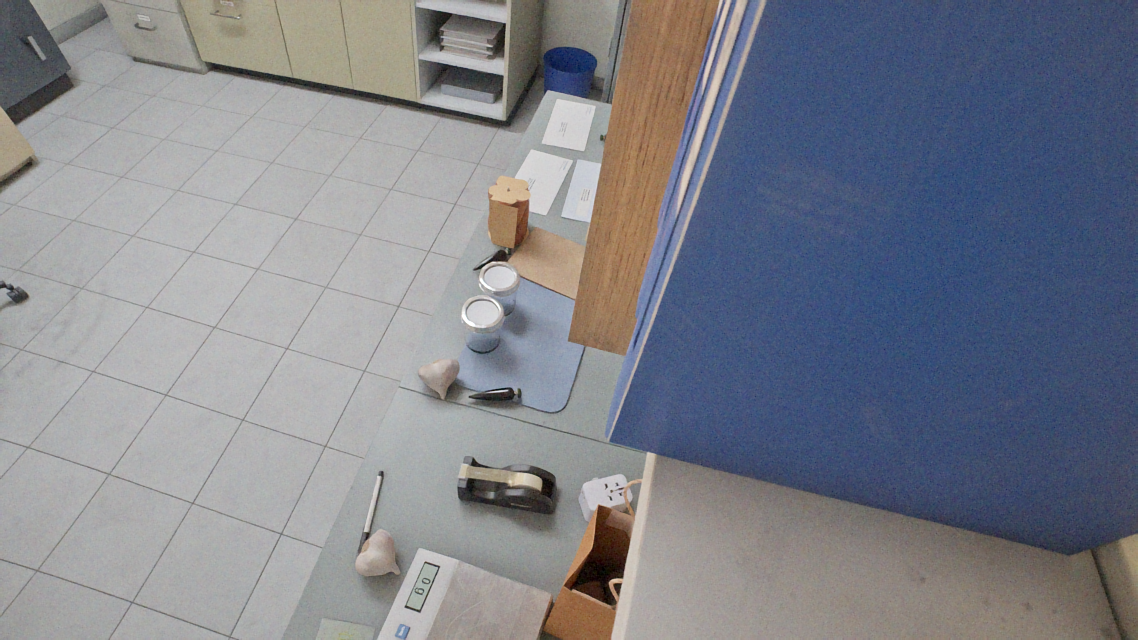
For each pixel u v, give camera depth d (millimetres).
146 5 2760
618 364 1127
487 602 815
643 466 1006
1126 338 176
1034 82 127
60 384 1883
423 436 994
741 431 270
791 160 160
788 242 182
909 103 139
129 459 1761
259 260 2307
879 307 193
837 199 165
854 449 260
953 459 249
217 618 1529
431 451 980
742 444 278
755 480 302
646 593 262
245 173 2605
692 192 179
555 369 1101
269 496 1754
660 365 246
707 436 280
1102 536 270
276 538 1681
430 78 2952
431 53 2747
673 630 253
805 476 288
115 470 1734
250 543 1662
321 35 2731
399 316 2218
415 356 1088
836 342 211
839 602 267
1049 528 275
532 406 1049
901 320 194
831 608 265
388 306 2240
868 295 190
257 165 2646
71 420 1812
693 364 240
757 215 177
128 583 1550
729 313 213
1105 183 140
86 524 1628
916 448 249
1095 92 125
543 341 1135
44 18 3008
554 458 998
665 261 206
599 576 827
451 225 2534
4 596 1495
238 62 2953
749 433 270
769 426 262
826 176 161
